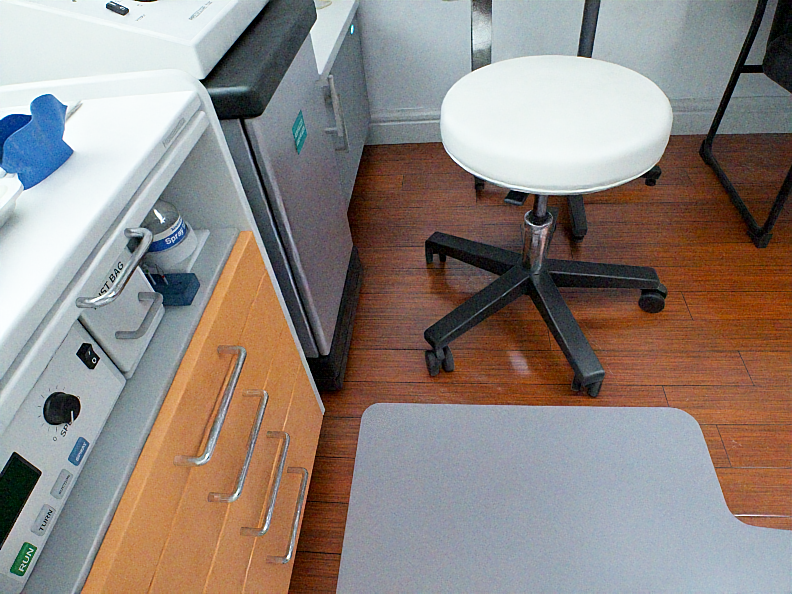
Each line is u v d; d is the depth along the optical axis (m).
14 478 0.362
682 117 1.709
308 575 0.886
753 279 1.262
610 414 1.046
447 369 1.130
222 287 0.599
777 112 1.661
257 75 0.652
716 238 1.378
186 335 0.546
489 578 0.856
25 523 0.371
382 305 1.322
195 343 0.542
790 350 1.107
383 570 0.881
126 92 0.542
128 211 0.423
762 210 1.441
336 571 0.887
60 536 0.404
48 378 0.397
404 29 1.598
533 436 1.030
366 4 1.552
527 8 1.521
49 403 0.392
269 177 0.738
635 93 0.848
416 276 1.384
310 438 0.927
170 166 0.481
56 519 0.403
